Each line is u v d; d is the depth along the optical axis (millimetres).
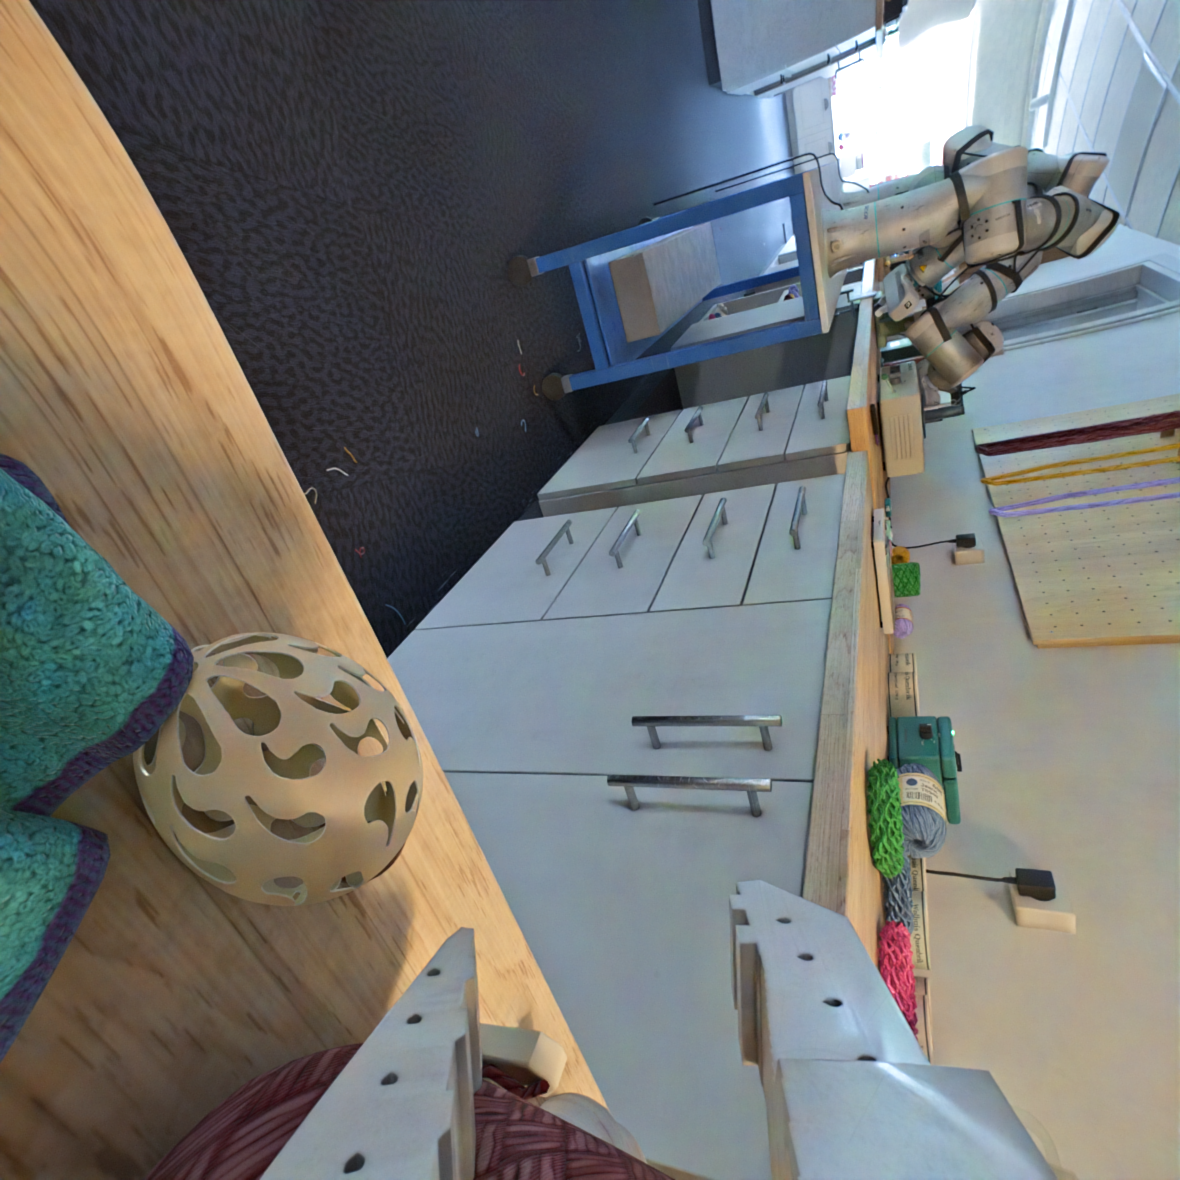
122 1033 125
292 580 164
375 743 184
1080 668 1545
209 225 1088
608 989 591
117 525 129
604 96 2673
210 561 145
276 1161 70
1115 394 2687
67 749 108
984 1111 58
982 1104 58
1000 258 1735
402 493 1442
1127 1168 892
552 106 2246
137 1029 127
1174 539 1792
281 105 1240
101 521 127
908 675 1331
